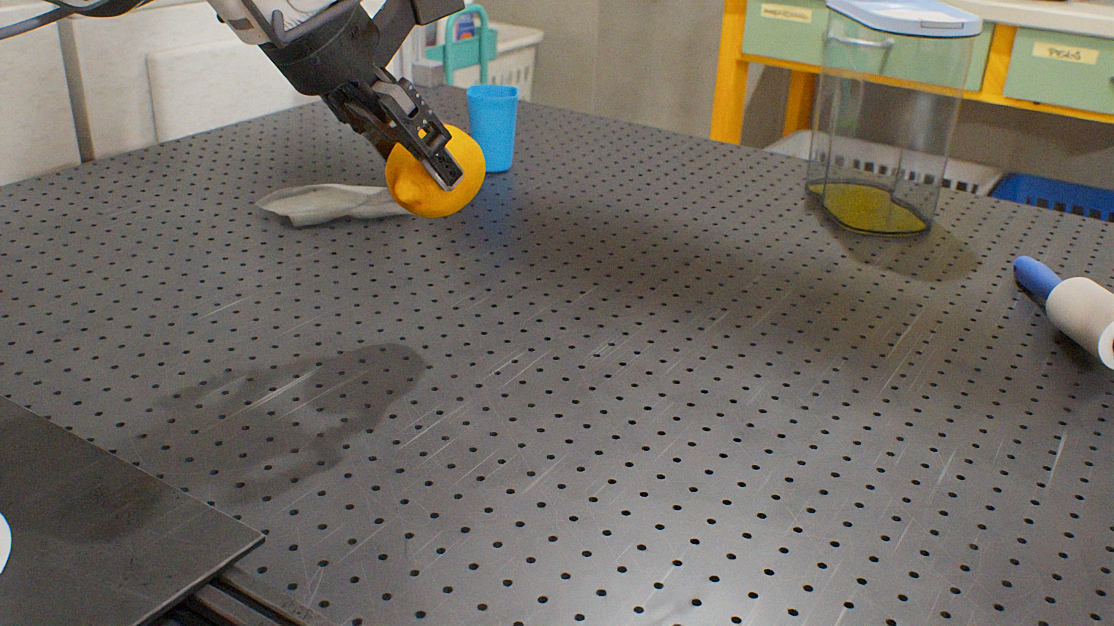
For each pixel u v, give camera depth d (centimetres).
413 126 70.6
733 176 130.7
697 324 91.7
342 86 73.4
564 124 149.3
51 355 81.7
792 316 94.0
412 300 93.7
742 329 91.2
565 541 63.5
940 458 73.7
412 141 71.7
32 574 53.5
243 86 164.5
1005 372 85.9
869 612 58.8
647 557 62.4
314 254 102.3
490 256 103.7
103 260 98.8
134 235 104.7
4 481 60.6
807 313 94.7
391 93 69.1
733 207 120.1
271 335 86.3
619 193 122.8
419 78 166.0
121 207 112.0
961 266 106.7
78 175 120.5
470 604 58.0
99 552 55.3
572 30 306.4
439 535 63.5
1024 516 67.8
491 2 319.1
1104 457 74.7
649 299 96.0
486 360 84.0
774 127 281.5
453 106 155.8
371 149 134.4
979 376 85.1
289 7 65.0
